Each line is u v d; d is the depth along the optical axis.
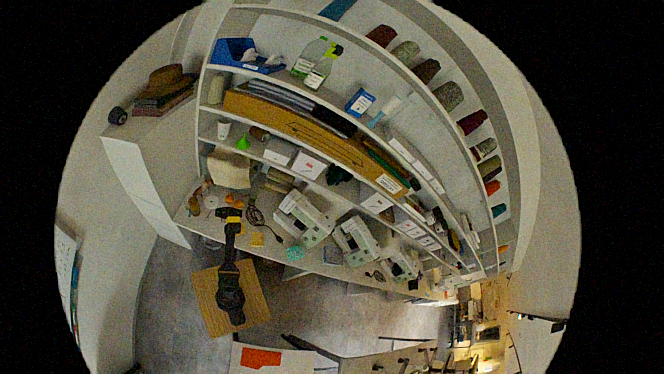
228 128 0.686
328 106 0.530
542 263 0.431
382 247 1.345
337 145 0.726
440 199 0.864
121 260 0.594
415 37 0.204
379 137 0.626
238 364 0.734
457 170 0.878
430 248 1.514
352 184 1.168
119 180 0.412
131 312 0.709
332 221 1.112
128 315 0.647
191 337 1.095
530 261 0.821
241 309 0.959
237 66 0.344
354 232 1.261
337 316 2.008
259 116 0.603
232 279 0.640
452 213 0.992
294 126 0.653
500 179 0.719
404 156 0.703
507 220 1.034
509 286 3.239
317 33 0.316
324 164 0.852
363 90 0.456
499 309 4.438
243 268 1.072
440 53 0.225
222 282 0.607
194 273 0.877
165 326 0.975
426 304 2.848
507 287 3.944
